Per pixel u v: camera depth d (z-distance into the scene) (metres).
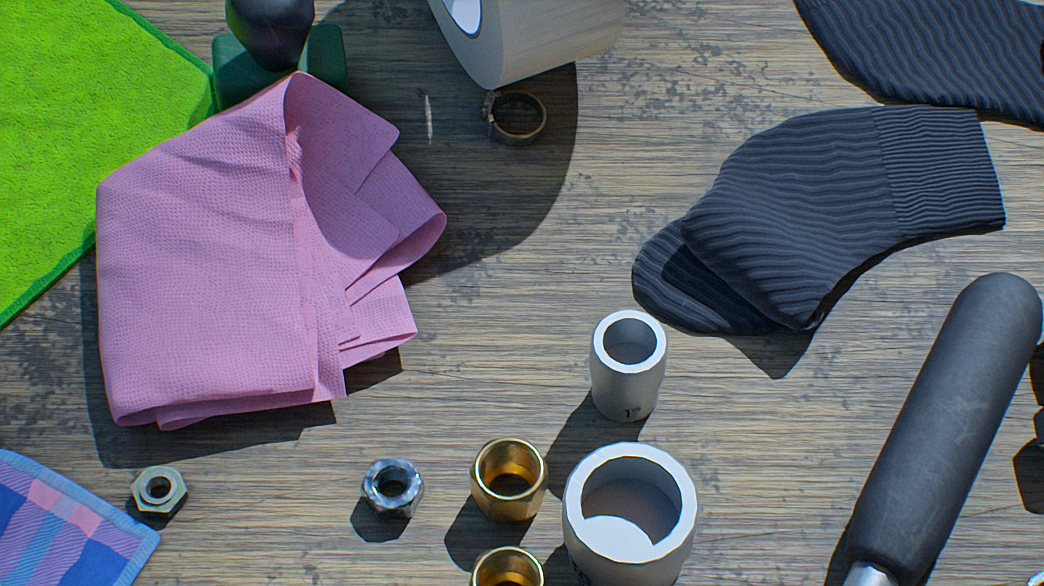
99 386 0.677
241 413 0.671
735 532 0.649
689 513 0.610
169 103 0.739
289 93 0.707
